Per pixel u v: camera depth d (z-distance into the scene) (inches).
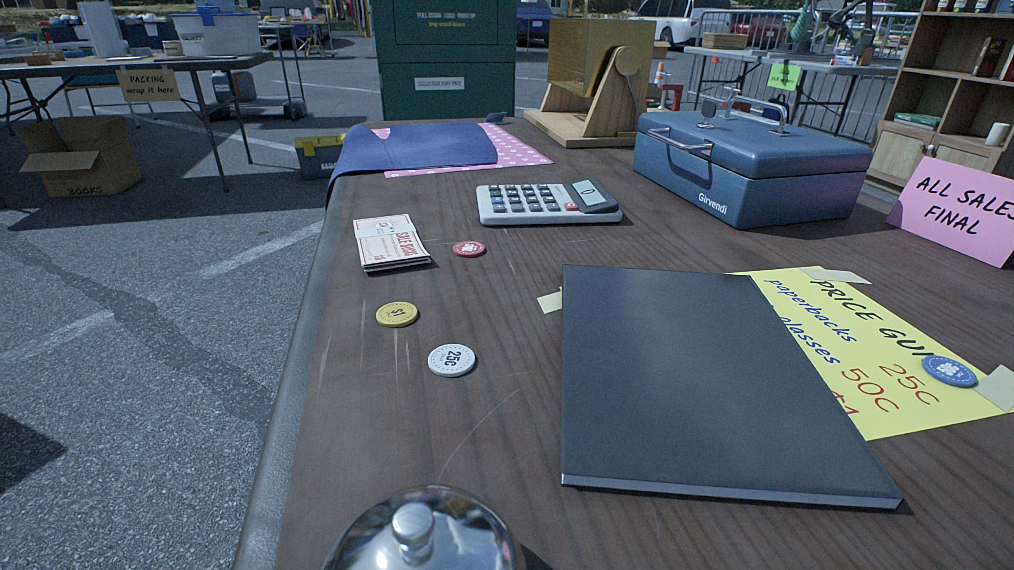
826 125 199.63
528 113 41.39
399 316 14.29
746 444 9.82
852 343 13.63
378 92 253.07
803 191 20.83
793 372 11.87
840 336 13.94
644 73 33.34
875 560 8.02
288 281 73.95
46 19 738.45
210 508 39.66
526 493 9.20
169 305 67.25
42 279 73.06
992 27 100.45
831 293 16.17
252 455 44.71
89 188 106.41
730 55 151.20
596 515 8.80
